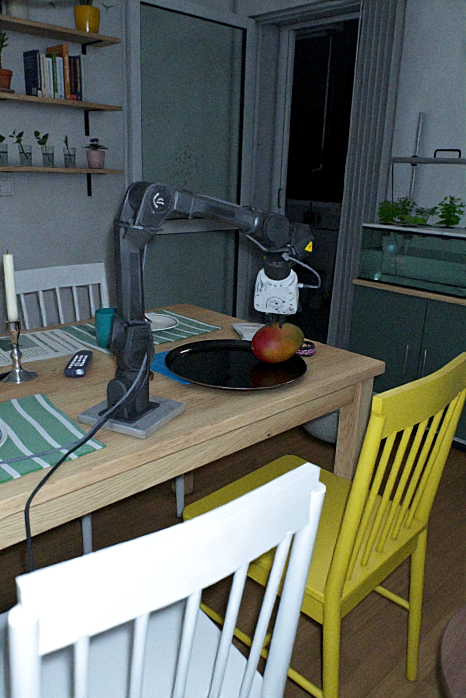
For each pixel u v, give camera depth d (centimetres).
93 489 101.2
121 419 108.7
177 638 99.1
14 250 302.5
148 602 57.7
